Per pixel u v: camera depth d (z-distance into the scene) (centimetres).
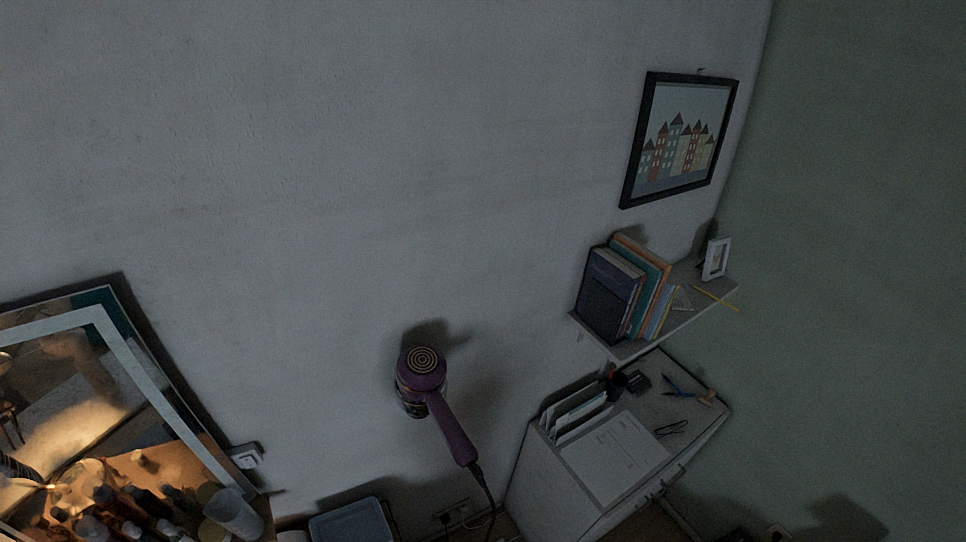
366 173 49.3
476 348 80.5
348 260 54.8
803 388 87.3
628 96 64.4
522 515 137.4
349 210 50.9
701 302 92.5
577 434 108.8
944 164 47.4
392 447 86.6
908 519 54.9
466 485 123.1
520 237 69.3
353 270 56.0
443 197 57.0
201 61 33.6
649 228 90.6
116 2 26.6
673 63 65.7
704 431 108.0
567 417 106.0
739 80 80.1
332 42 39.1
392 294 61.9
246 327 52.0
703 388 120.0
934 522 48.1
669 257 105.1
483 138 55.0
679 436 104.7
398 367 61.2
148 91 32.3
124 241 38.0
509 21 47.2
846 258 72.6
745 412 107.1
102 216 35.4
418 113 48.4
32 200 30.3
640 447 102.8
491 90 51.5
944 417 50.1
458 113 51.0
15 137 26.7
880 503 63.2
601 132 65.7
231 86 36.4
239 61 35.5
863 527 66.8
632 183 75.1
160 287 42.8
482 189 59.7
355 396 70.6
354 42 40.2
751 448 105.5
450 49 45.8
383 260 57.7
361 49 41.0
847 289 73.3
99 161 32.8
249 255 47.1
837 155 69.9
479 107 52.0
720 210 105.4
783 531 91.9
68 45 26.0
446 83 48.0
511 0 45.7
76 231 34.4
